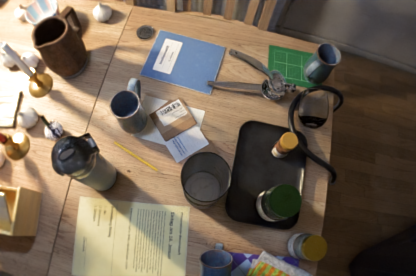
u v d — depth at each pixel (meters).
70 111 0.815
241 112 0.852
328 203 1.538
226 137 0.826
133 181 0.771
